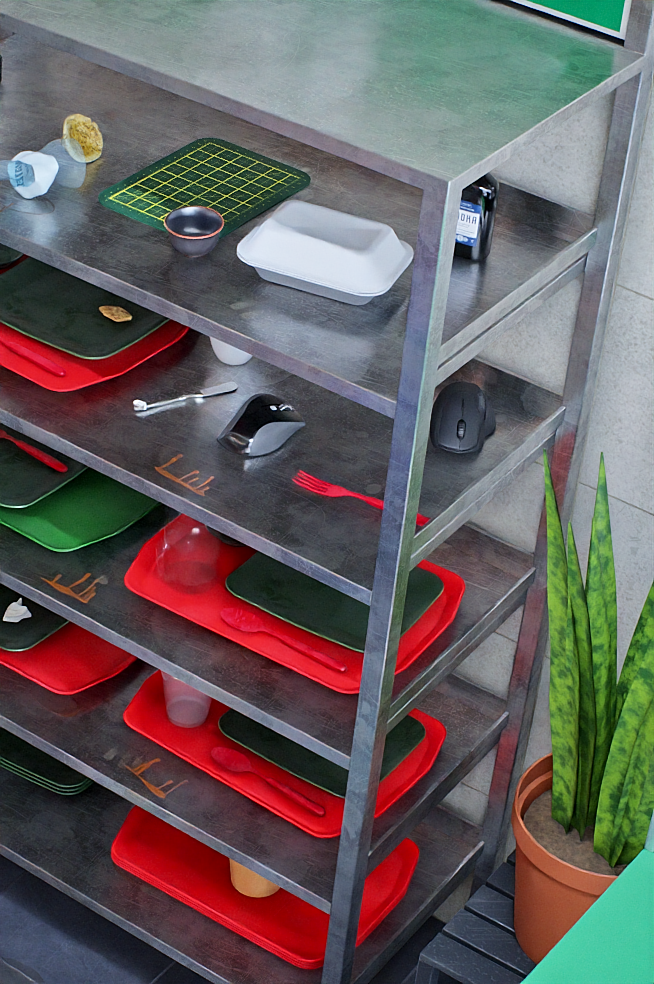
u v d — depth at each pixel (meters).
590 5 2.439
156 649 2.738
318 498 2.590
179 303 2.429
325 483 2.613
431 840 3.229
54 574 2.844
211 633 2.773
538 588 2.884
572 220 2.604
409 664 2.722
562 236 2.624
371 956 3.030
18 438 3.068
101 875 3.114
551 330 2.718
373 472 2.643
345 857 2.690
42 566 2.856
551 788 2.901
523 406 2.781
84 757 2.939
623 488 2.766
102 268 2.478
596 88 2.337
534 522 2.880
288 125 2.207
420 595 2.844
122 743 2.969
